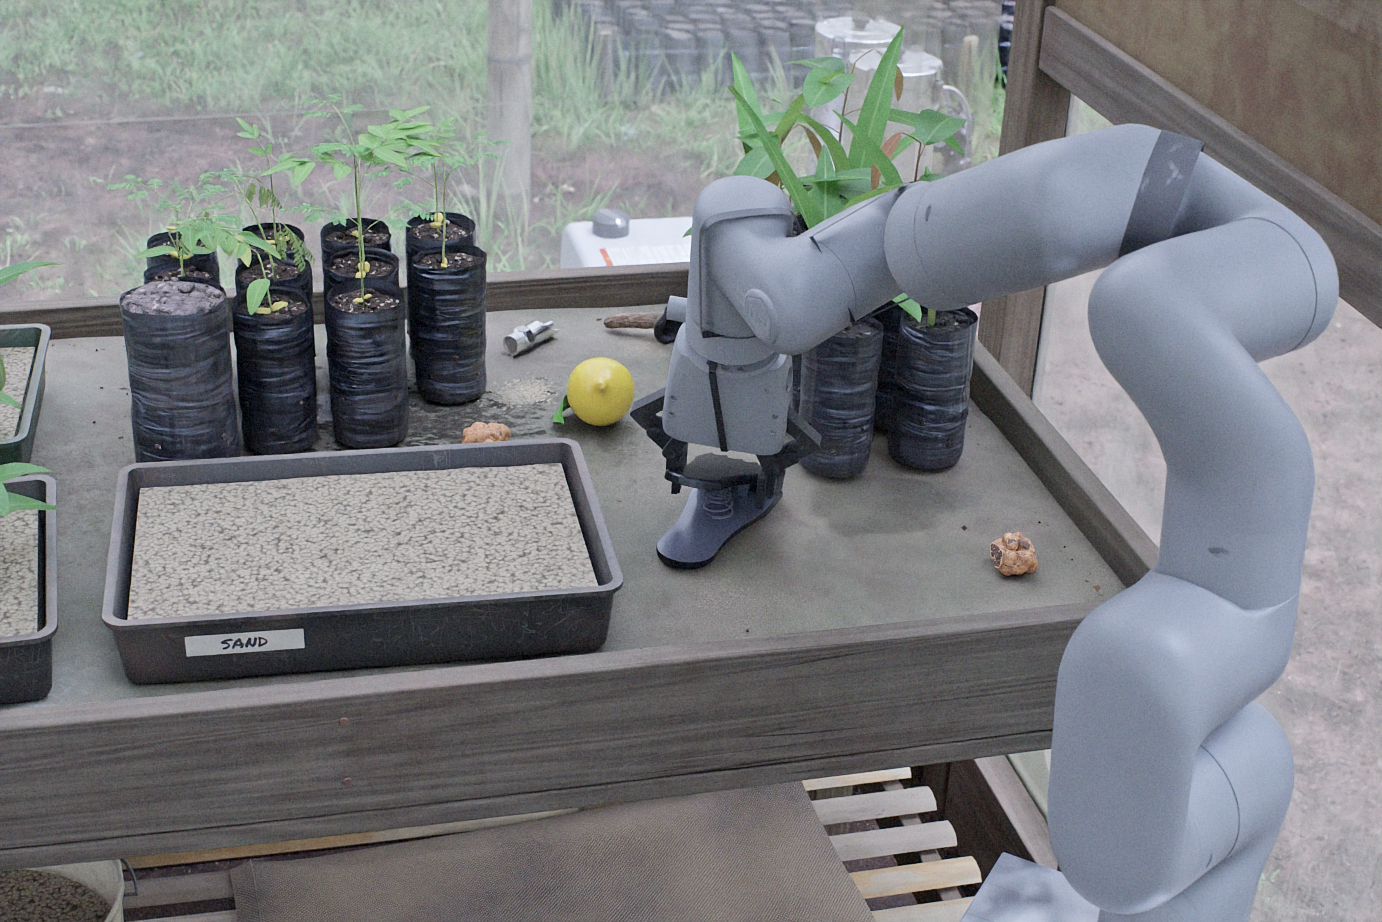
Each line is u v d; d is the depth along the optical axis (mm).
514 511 1541
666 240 3364
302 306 1678
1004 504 1681
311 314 1743
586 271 2016
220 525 1499
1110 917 1220
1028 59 2063
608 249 3316
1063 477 1676
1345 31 1495
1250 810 1134
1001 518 1659
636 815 2034
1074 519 1660
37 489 1524
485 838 1998
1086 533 1638
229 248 1599
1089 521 1630
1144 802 1071
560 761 1398
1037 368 2241
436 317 1758
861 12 5522
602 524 1497
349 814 1377
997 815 2335
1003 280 1178
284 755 1338
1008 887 1486
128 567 1462
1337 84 1513
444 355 1776
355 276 1741
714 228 1383
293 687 1332
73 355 1869
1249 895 1186
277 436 1686
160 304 1527
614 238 3359
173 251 1689
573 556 1483
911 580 1565
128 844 1341
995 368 1845
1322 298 1104
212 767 1328
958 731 1477
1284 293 1084
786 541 1613
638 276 2024
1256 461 1043
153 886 1919
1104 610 1077
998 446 1779
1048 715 1493
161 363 1530
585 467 1578
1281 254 1091
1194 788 1108
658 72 5202
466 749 1373
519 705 1366
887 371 1764
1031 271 1155
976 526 1645
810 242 1362
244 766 1334
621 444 1751
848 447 1692
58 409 1768
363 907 1891
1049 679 1475
